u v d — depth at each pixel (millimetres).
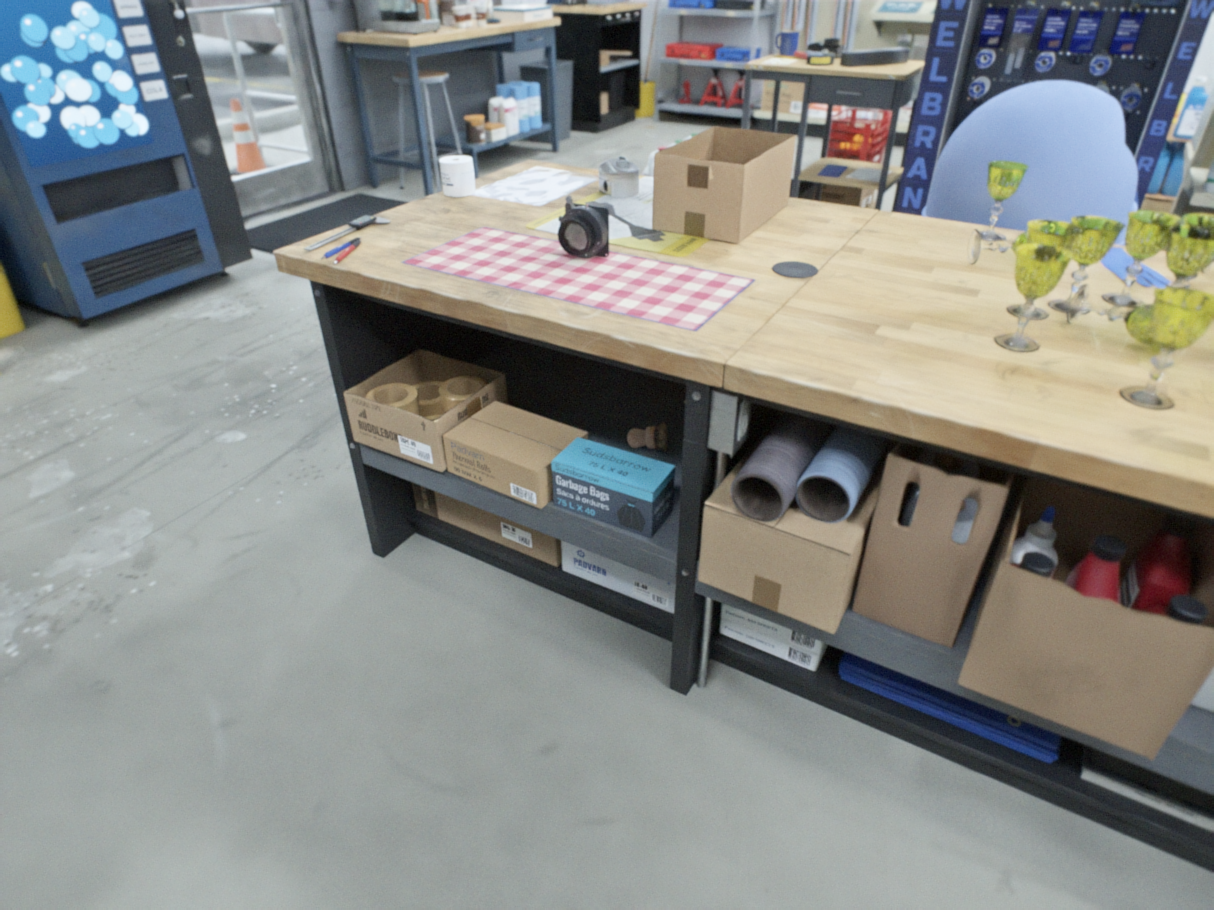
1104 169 1653
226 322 3246
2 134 2692
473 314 1397
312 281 1602
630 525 1492
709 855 1355
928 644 1259
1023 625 1077
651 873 1329
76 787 1468
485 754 1524
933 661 1264
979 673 1160
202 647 1757
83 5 2760
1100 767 1358
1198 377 1133
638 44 6452
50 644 1766
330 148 4758
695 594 1484
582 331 1288
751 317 1317
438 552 2026
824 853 1357
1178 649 983
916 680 1508
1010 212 1725
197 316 3299
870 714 1557
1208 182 2638
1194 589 1152
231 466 2360
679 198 1638
